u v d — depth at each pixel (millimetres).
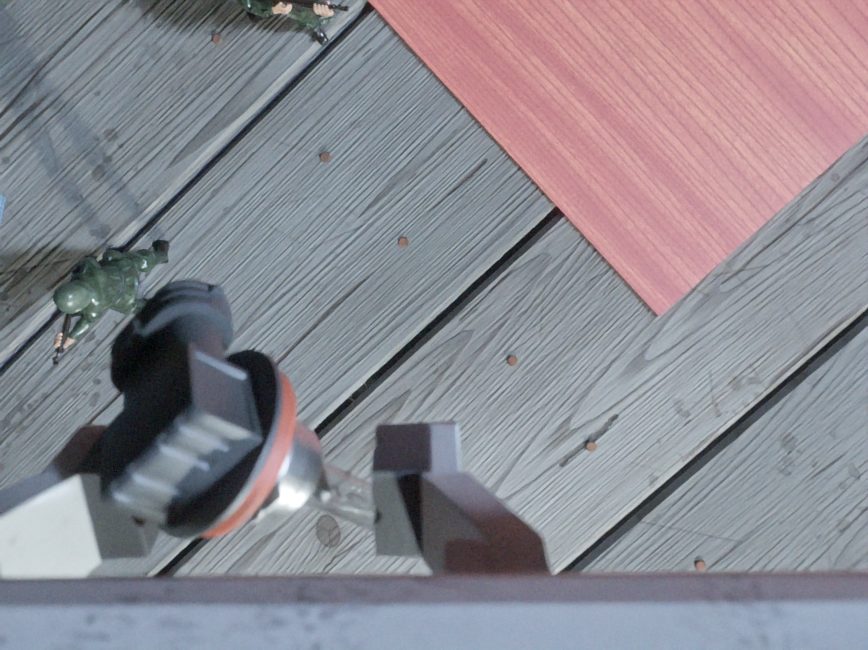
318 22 373
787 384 377
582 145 372
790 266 371
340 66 382
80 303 312
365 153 383
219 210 391
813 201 369
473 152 379
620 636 77
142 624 79
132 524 123
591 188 373
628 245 373
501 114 374
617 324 379
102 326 399
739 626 78
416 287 385
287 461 118
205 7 385
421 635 77
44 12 391
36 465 406
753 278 373
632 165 371
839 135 363
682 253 371
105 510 122
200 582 85
